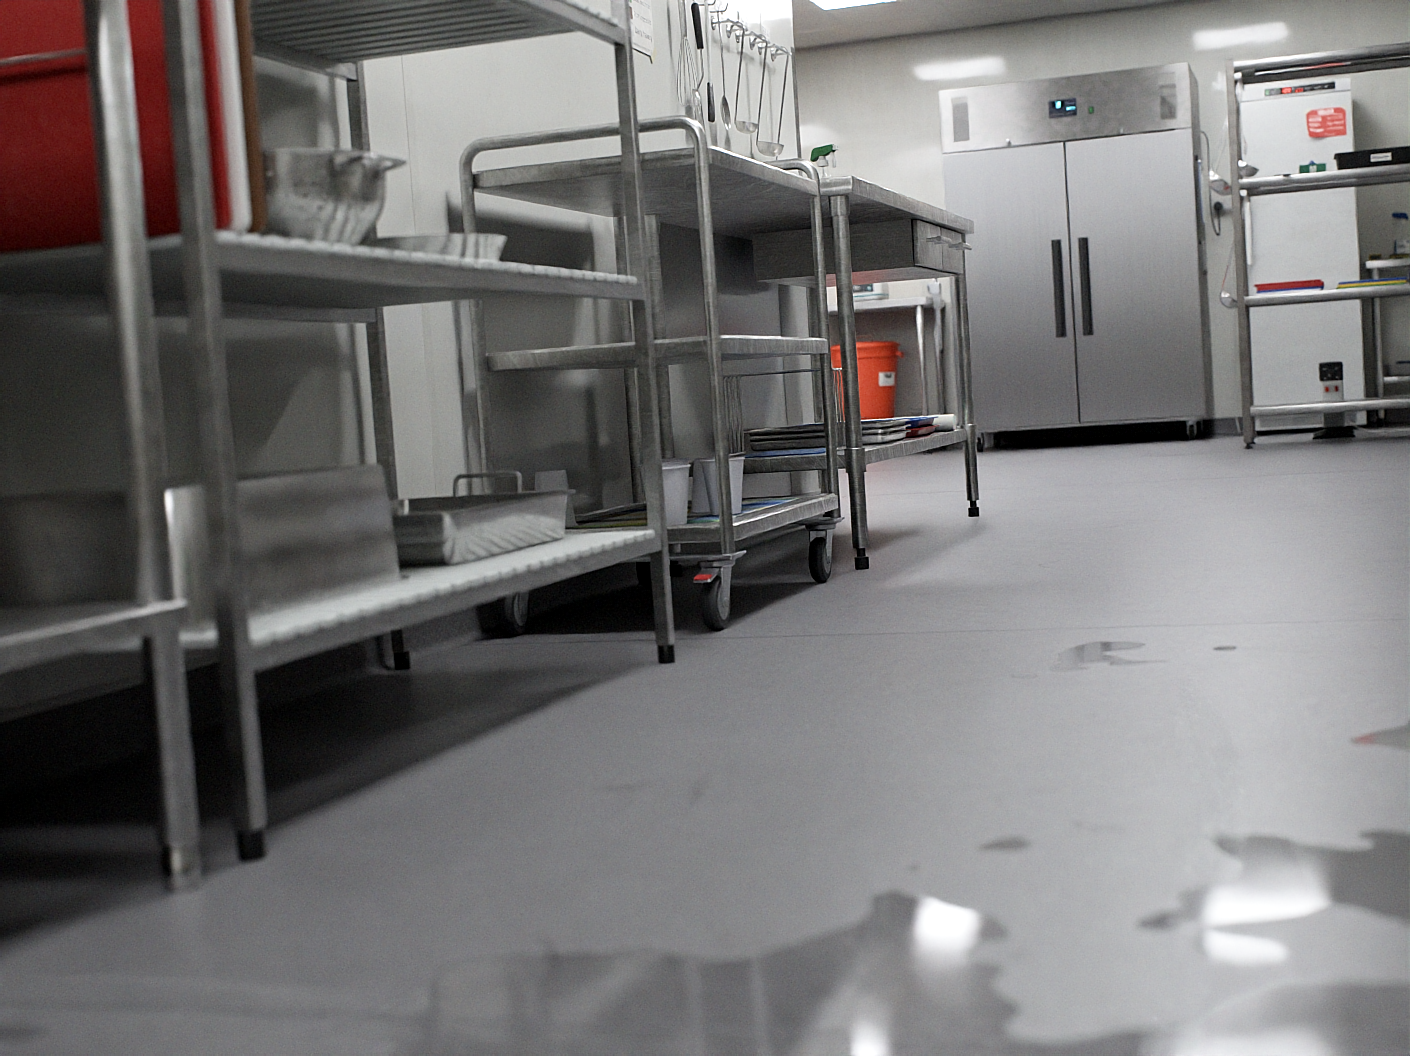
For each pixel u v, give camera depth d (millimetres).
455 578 2421
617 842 1877
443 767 2338
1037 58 11250
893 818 1899
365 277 2177
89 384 2548
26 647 1582
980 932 1489
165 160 1961
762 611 3757
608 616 3855
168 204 1965
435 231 3566
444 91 3629
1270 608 3280
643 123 3460
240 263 1925
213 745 2617
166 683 1782
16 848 2041
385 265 2224
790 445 5066
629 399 4373
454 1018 1366
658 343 3514
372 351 3224
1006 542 4919
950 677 2767
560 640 3517
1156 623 3190
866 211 4860
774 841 1836
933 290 11156
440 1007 1395
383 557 2408
